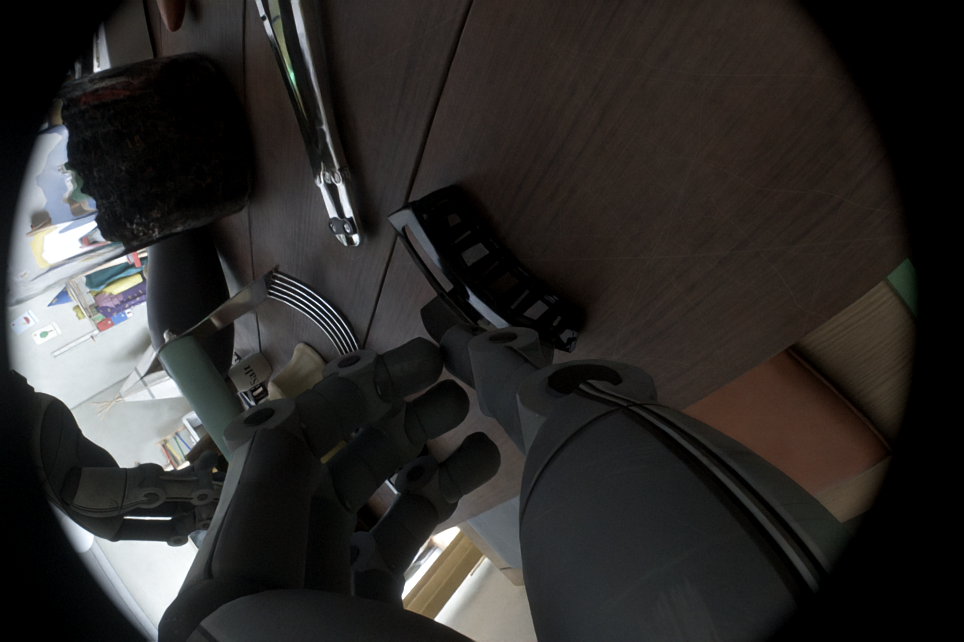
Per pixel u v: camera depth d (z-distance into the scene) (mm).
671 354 167
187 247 440
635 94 130
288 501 64
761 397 408
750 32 100
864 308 331
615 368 68
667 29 114
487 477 118
